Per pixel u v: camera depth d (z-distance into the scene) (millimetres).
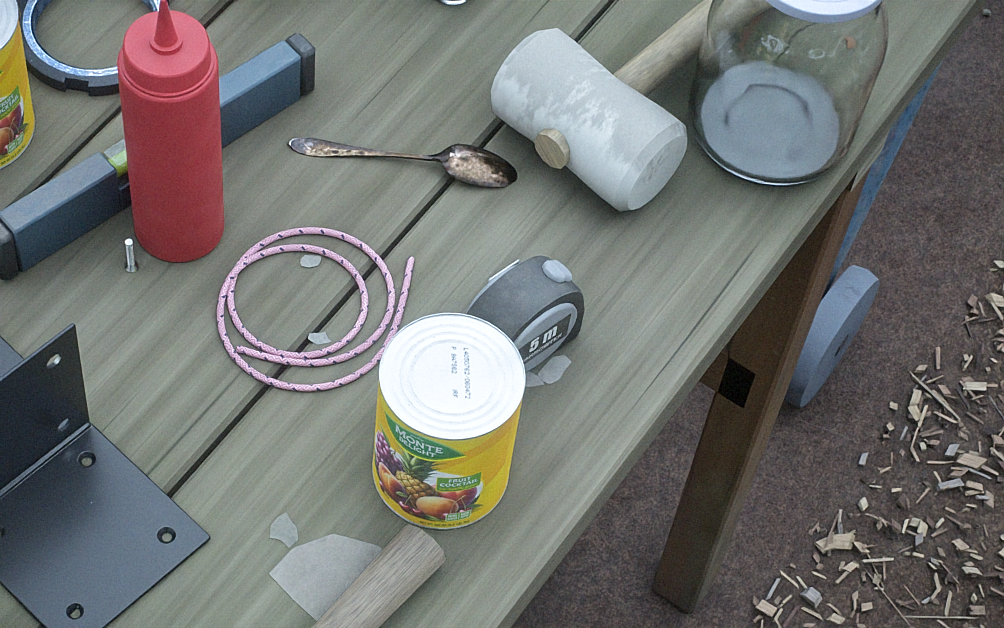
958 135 2392
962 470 2166
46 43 1374
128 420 1239
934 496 2159
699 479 1880
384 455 1185
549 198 1341
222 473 1225
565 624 2051
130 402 1245
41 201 1261
